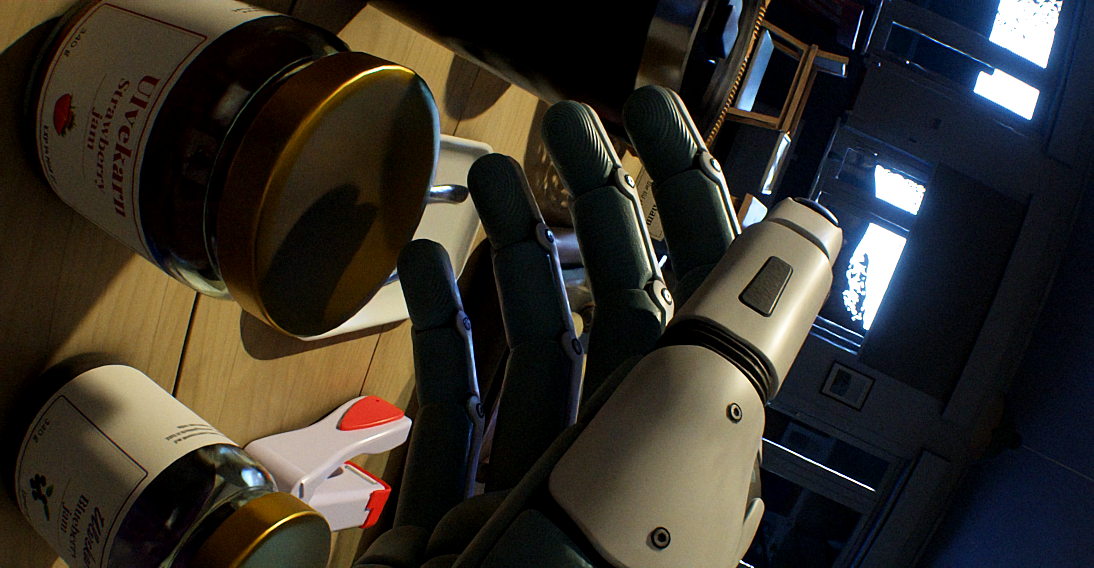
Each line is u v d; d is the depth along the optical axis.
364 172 0.171
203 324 0.291
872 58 4.834
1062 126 4.289
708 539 0.083
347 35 0.297
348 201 0.171
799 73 2.554
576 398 0.168
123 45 0.159
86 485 0.193
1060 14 4.436
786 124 2.577
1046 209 4.373
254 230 0.145
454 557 0.123
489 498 0.132
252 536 0.193
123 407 0.214
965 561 3.914
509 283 0.179
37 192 0.190
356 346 0.418
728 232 0.155
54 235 0.203
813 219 0.137
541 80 0.241
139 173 0.152
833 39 4.917
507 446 0.153
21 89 0.170
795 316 0.111
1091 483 2.749
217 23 0.160
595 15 0.214
